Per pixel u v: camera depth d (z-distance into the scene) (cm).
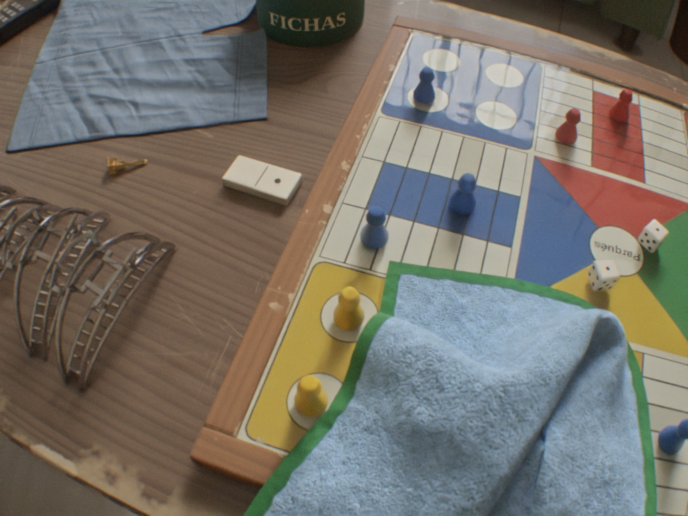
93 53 47.1
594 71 43.8
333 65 45.5
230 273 34.3
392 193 36.3
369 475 25.8
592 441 25.1
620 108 39.7
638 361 29.7
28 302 33.0
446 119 40.2
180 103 42.7
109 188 38.2
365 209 35.6
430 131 39.5
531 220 35.2
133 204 37.3
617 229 34.9
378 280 32.7
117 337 31.8
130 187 38.2
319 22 44.9
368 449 26.5
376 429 26.8
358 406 27.8
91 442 28.3
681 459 26.2
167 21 49.5
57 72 45.7
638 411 27.5
